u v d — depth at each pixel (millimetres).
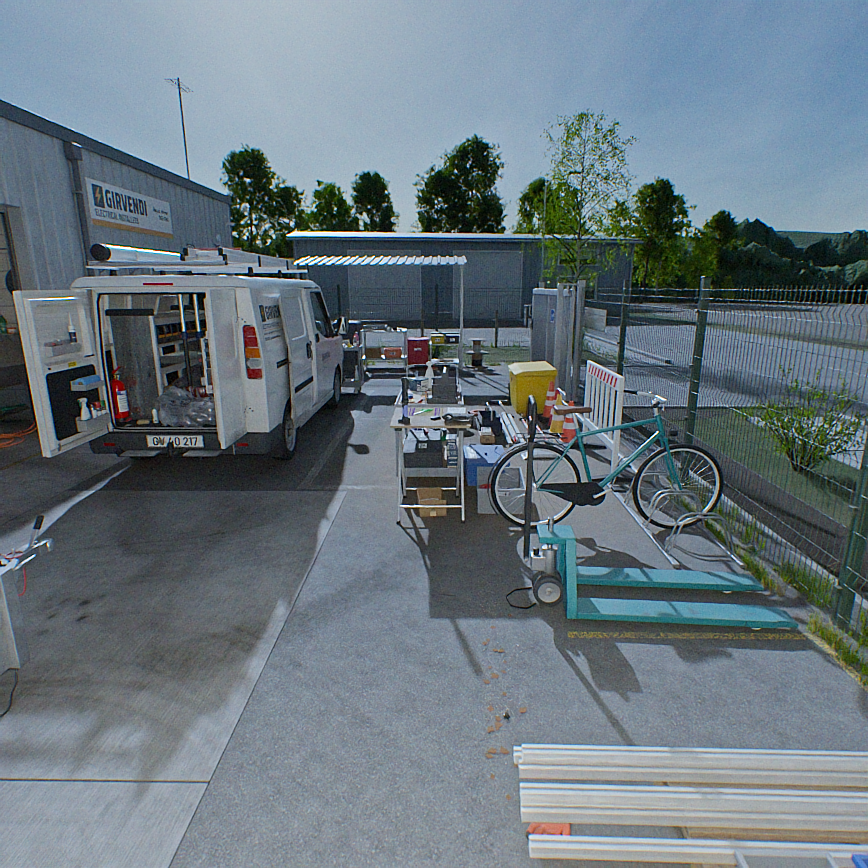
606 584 3433
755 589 3367
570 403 6637
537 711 2481
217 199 12010
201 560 3870
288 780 2138
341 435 7131
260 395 5164
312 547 4057
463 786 2110
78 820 1982
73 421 4704
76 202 7469
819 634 3004
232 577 3640
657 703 2526
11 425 7724
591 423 6178
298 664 2797
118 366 5455
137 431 5321
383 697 2569
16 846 1891
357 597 3399
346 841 1902
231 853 1864
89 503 4906
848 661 2765
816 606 3282
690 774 1946
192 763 2217
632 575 3473
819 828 1779
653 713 2467
